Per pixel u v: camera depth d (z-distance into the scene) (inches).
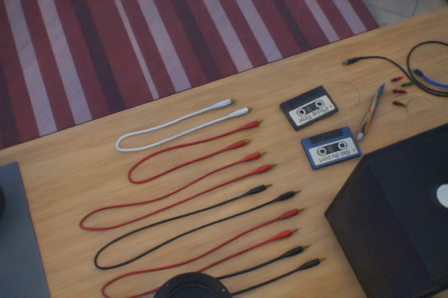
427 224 24.40
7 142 68.59
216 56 76.40
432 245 23.94
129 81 73.78
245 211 34.61
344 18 80.71
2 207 31.56
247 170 36.20
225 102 38.24
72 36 77.09
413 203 24.87
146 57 75.83
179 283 29.87
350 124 38.24
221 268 32.96
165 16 79.53
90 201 34.70
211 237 33.87
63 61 74.94
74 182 35.29
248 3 81.38
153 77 74.26
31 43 76.21
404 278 26.13
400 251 25.53
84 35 77.26
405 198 24.97
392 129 38.18
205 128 37.62
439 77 40.52
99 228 33.71
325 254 33.64
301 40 78.38
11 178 35.13
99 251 33.01
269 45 77.71
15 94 72.07
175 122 37.64
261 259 33.32
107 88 73.10
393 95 39.58
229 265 33.07
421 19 43.21
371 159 25.88
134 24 78.58
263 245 33.76
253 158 36.31
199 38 77.82
